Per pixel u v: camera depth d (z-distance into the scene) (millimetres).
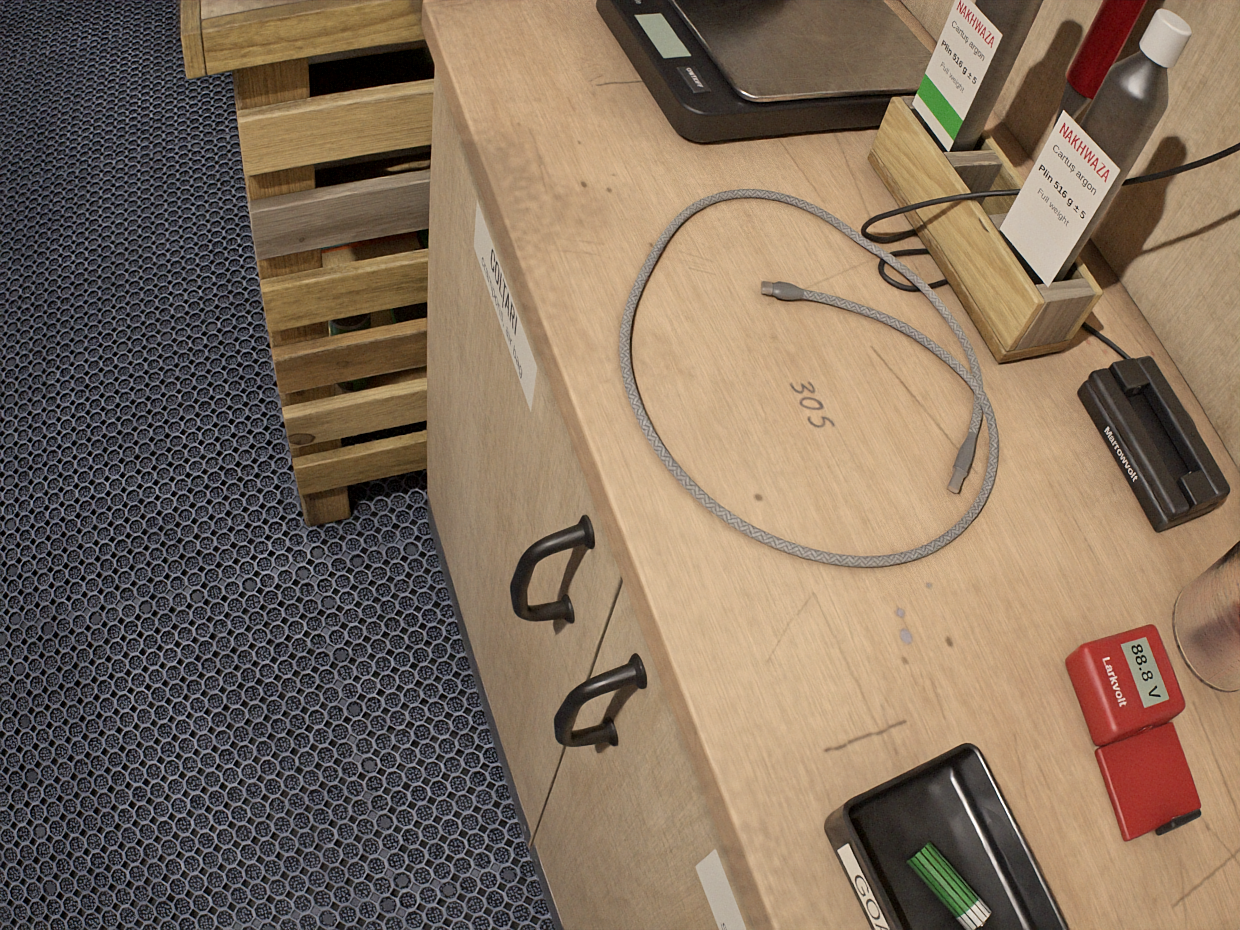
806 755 481
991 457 587
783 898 442
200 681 1342
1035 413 619
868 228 683
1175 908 457
